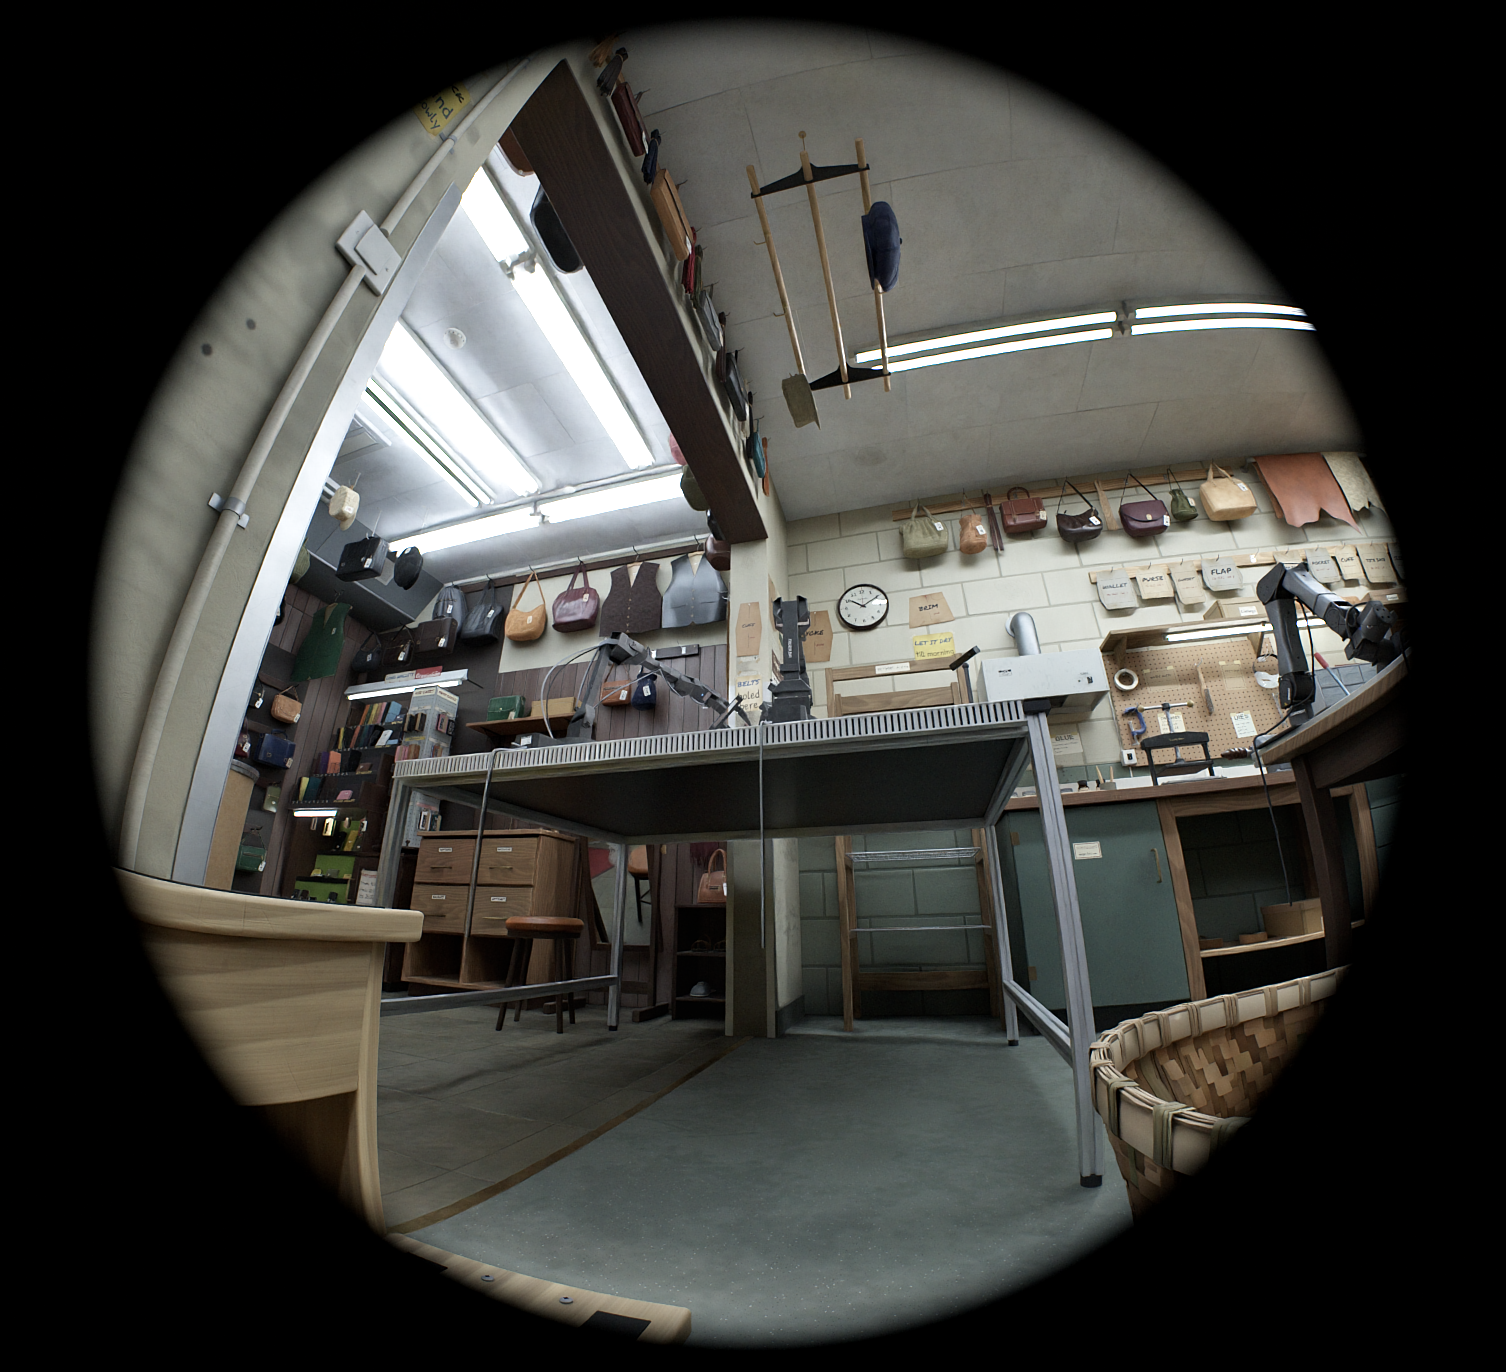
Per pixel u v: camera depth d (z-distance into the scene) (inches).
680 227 70.33
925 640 127.49
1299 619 100.78
